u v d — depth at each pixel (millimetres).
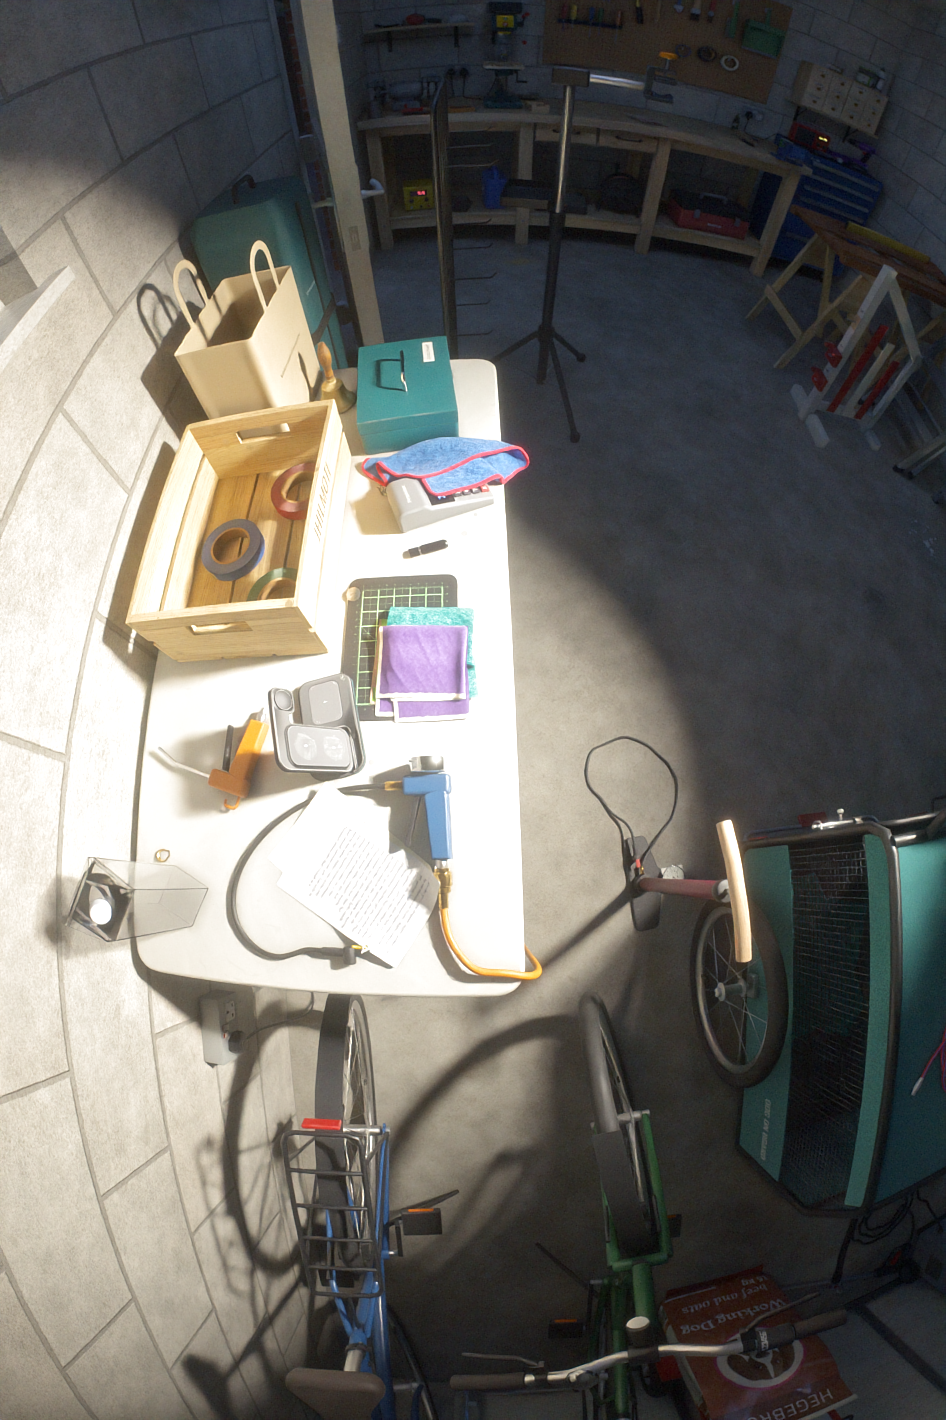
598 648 1607
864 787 1485
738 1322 756
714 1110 1209
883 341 2217
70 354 486
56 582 558
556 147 2026
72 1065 471
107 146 348
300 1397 249
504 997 1325
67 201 343
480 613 823
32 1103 372
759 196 2107
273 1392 459
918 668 1608
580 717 1546
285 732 660
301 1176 1114
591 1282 831
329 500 776
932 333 1559
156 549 705
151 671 819
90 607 640
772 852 1078
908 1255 902
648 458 1832
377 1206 736
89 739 642
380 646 787
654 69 605
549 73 1493
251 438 816
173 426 811
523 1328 950
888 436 1969
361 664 795
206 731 767
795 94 1271
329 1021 851
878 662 1611
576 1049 1280
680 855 1434
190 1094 737
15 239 294
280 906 697
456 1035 1292
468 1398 739
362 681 788
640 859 1419
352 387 977
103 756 675
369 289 1073
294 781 748
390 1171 1158
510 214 2146
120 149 378
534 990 1331
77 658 615
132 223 501
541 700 1560
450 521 872
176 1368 298
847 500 1819
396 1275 1027
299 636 737
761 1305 805
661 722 1544
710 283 2292
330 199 811
